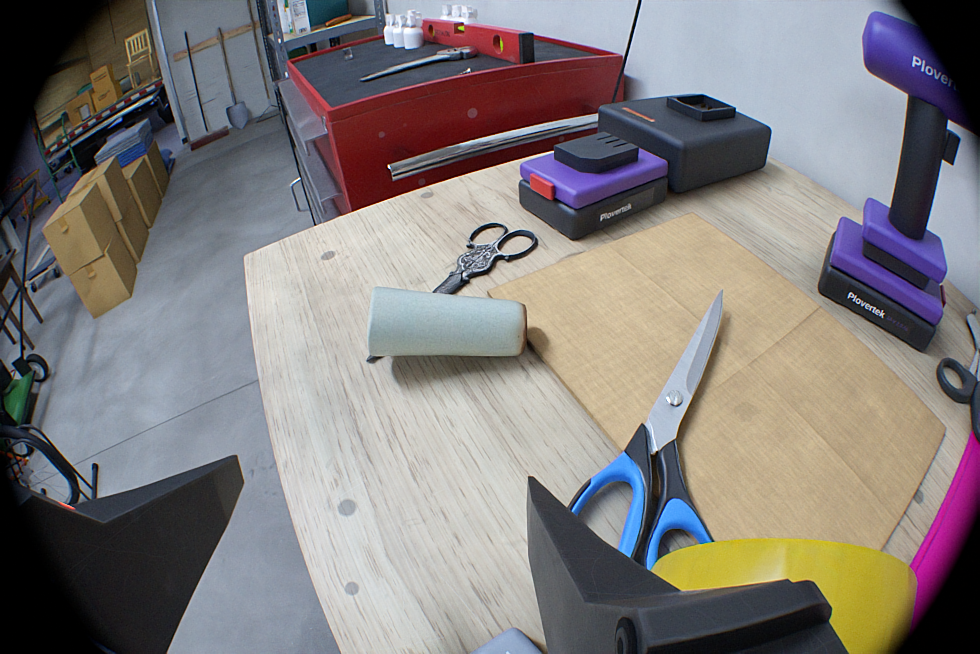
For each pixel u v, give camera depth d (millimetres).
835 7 306
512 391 267
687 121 417
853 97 352
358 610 177
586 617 61
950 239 300
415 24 777
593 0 650
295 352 300
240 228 2287
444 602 181
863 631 65
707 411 240
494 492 222
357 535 206
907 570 75
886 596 70
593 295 315
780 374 252
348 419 258
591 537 84
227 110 3701
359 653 161
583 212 354
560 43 736
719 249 347
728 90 519
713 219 388
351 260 372
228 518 108
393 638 168
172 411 1380
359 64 747
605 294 315
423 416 258
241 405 1397
